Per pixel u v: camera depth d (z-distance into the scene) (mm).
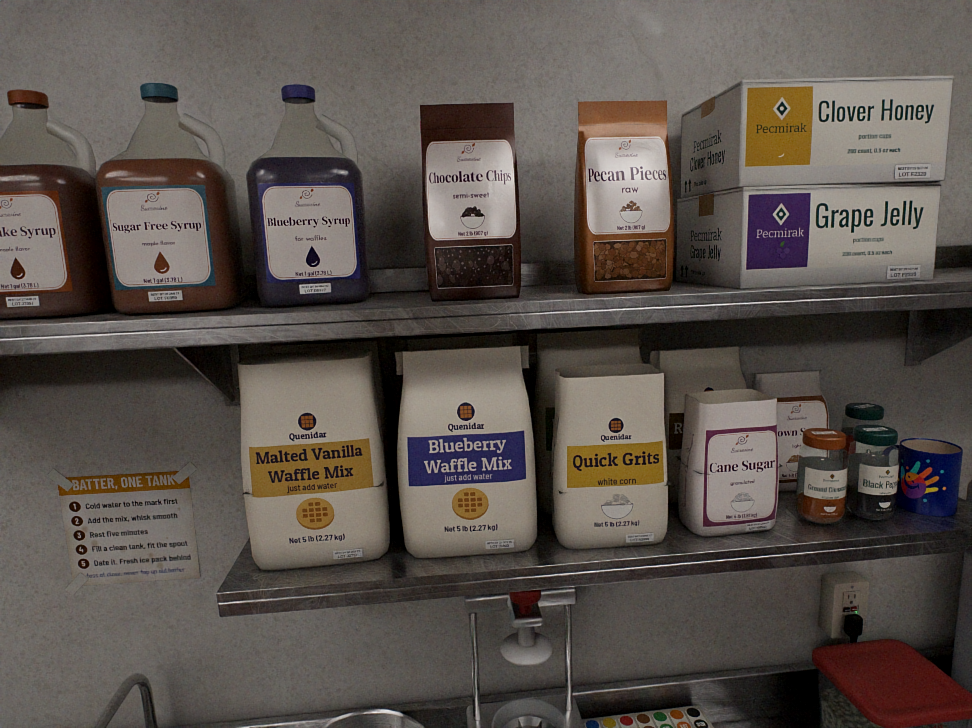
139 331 756
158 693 1156
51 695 1137
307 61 997
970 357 1199
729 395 970
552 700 1142
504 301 807
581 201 847
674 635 1241
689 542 909
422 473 865
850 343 1170
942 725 1014
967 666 1165
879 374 1187
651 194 843
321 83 1004
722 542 905
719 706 1249
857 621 1203
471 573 851
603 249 845
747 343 1150
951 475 945
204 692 1165
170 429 1075
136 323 753
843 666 1124
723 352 1051
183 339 761
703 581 1226
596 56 1038
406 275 1063
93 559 1101
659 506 891
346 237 837
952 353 1194
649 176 843
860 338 1170
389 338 1085
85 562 1100
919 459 957
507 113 832
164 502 1095
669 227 857
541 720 1100
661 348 1136
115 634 1129
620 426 870
